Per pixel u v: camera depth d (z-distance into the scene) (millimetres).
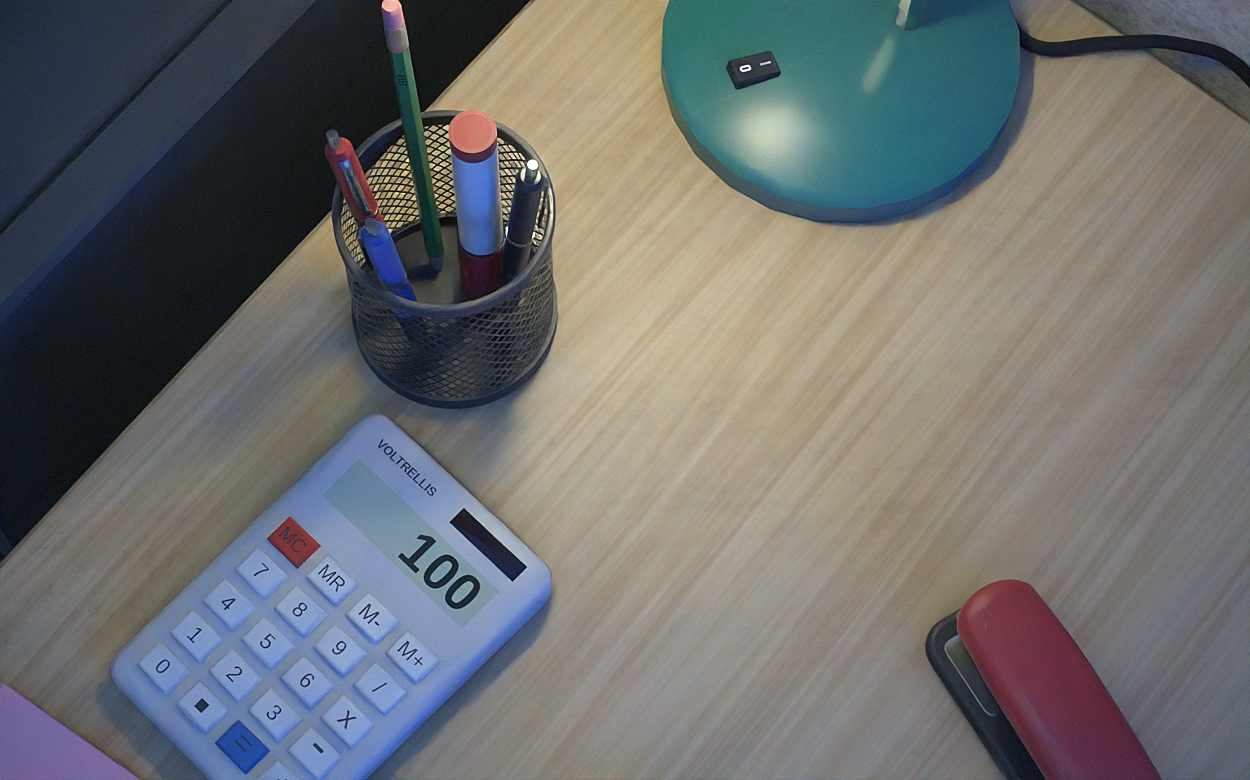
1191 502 1005
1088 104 1071
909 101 1049
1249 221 1052
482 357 1019
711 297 1034
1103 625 985
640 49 1076
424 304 923
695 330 1028
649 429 1012
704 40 1058
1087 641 983
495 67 1071
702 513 999
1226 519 1003
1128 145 1064
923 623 984
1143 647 982
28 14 1099
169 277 1163
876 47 1058
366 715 951
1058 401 1020
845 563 993
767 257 1041
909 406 1018
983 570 993
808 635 982
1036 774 955
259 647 957
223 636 962
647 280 1036
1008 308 1035
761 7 1064
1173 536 1000
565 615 983
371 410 1013
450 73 1295
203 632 960
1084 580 992
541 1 1084
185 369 1018
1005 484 1006
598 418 1013
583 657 976
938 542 997
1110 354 1028
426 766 959
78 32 1096
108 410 1199
